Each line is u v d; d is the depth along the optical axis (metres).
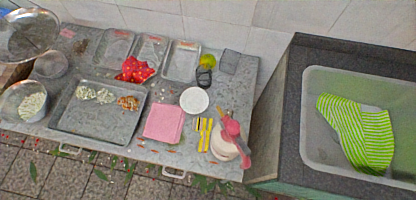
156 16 0.948
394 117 0.916
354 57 0.871
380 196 0.670
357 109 0.968
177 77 0.999
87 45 1.074
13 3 1.009
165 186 1.491
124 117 0.924
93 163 1.556
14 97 0.914
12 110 0.903
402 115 0.880
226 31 0.938
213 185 1.490
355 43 0.824
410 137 0.825
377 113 0.970
